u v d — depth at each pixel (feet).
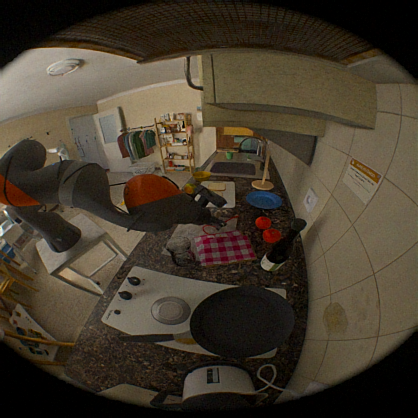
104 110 8.581
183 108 7.996
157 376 0.382
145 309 1.130
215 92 0.653
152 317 1.053
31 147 0.673
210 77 0.581
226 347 0.681
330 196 1.212
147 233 2.133
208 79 0.594
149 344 0.771
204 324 0.908
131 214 1.073
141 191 1.018
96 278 3.910
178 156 9.827
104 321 0.922
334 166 1.131
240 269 1.573
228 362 0.565
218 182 3.377
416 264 0.187
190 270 1.595
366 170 0.677
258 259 1.672
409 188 0.322
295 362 0.395
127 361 0.516
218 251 1.772
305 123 1.214
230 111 1.336
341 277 0.748
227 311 1.015
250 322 0.891
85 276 3.236
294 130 1.314
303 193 1.934
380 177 0.545
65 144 7.274
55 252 1.911
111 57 1.902
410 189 0.315
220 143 8.920
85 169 0.850
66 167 0.777
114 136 9.815
